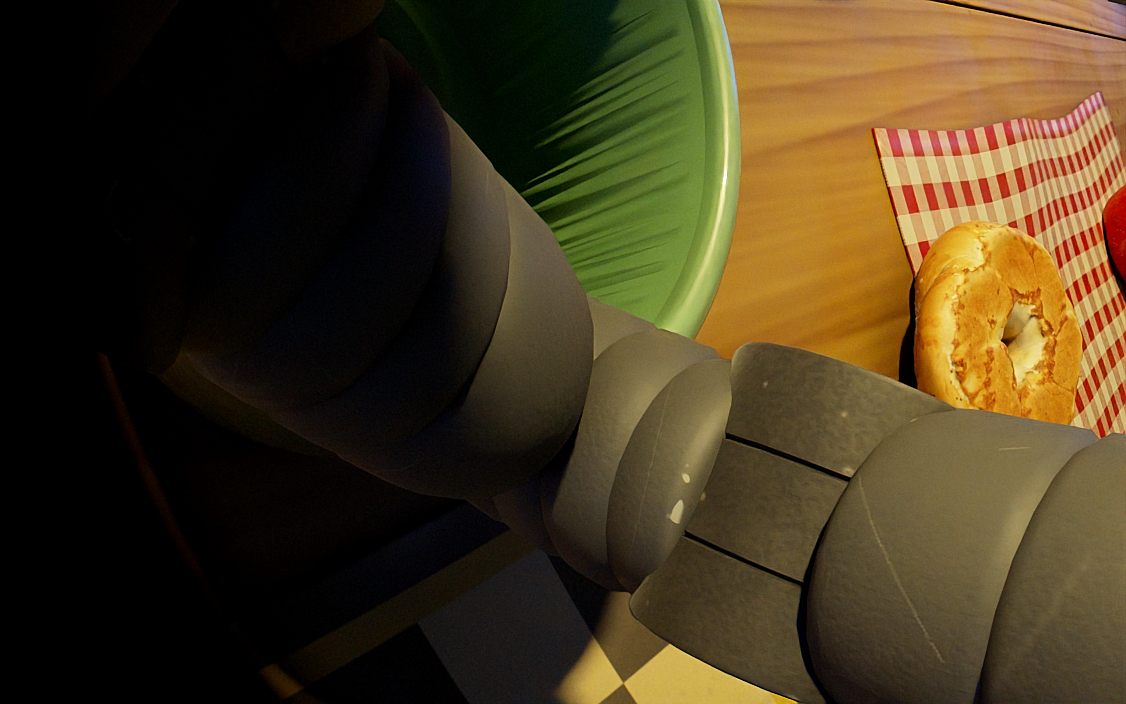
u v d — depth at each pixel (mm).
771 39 259
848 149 279
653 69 116
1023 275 295
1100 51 609
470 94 133
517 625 111
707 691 140
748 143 233
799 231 241
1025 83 449
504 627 108
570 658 117
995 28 435
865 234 271
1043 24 510
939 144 335
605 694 119
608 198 115
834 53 290
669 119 113
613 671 123
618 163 116
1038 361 289
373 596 88
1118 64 645
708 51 112
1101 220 486
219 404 55
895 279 278
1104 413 395
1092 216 473
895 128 312
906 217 295
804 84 268
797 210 243
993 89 407
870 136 294
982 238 281
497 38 127
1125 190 481
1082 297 421
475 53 130
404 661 87
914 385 266
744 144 231
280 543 79
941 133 340
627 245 107
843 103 285
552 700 108
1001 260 285
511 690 102
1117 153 557
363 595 87
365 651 81
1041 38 497
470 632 101
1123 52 672
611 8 118
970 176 350
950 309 254
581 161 121
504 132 131
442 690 90
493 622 107
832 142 272
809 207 249
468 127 133
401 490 106
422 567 100
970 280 265
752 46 249
